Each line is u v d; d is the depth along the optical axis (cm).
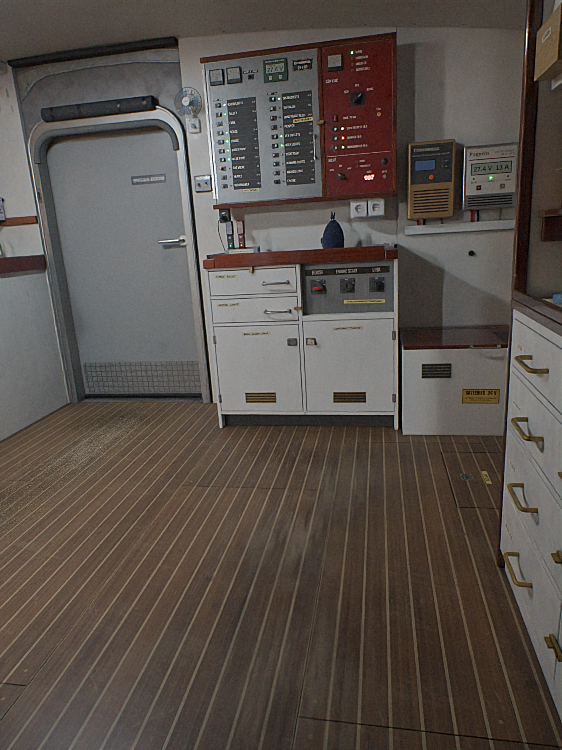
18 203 316.5
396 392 261.4
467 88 258.3
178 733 109.5
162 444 266.7
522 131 124.2
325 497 203.1
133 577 161.7
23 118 305.3
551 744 102.4
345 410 268.8
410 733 106.4
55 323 333.6
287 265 254.4
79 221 323.6
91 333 342.5
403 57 259.7
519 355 119.0
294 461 237.0
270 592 151.0
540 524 113.6
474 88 257.8
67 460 254.1
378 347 257.1
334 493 206.9
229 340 270.0
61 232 327.6
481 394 247.3
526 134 124.1
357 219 284.0
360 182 262.5
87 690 121.6
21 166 310.0
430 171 261.1
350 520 185.9
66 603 151.8
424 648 127.5
